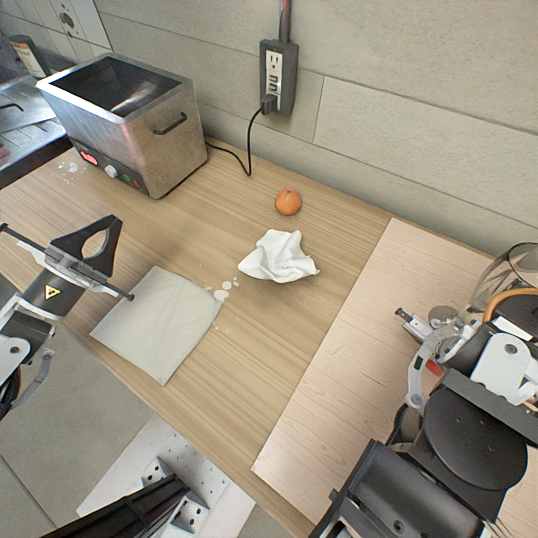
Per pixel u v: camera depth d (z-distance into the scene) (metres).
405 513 0.176
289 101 0.544
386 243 0.560
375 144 0.538
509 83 0.373
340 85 0.498
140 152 0.525
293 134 0.631
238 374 0.430
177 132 0.575
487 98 0.397
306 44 0.481
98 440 1.147
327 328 0.468
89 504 0.675
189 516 0.649
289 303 0.494
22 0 0.839
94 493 0.686
